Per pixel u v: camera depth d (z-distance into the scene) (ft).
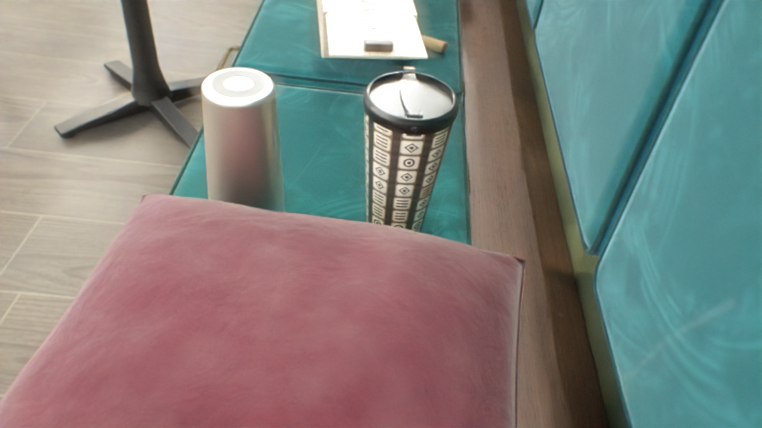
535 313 2.355
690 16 1.369
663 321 1.305
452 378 1.479
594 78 1.902
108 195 4.569
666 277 1.311
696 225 1.215
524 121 3.309
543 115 3.291
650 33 1.534
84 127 5.008
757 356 0.997
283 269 1.642
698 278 1.188
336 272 1.648
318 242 1.745
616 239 1.592
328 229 1.811
